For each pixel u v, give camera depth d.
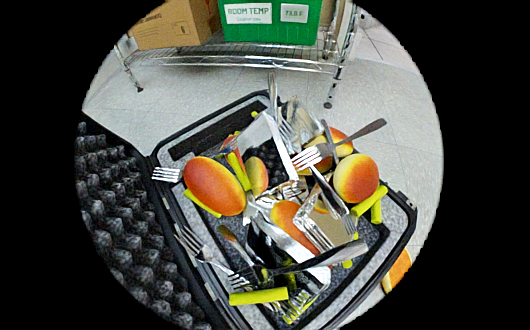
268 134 0.267
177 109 0.604
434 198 0.366
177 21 0.479
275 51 0.807
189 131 0.400
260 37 0.509
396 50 0.860
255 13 0.447
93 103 0.707
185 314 0.164
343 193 0.219
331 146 0.264
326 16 0.622
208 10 0.528
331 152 0.258
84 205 0.157
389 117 0.531
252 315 0.205
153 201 0.288
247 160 0.307
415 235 0.326
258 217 0.236
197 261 0.244
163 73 0.772
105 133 0.273
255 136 0.290
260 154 0.281
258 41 0.522
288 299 0.220
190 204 0.300
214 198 0.267
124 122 0.591
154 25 0.495
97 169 0.218
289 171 0.245
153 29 0.510
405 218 0.261
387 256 0.237
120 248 0.169
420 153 0.446
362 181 0.213
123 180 0.259
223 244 0.292
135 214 0.237
